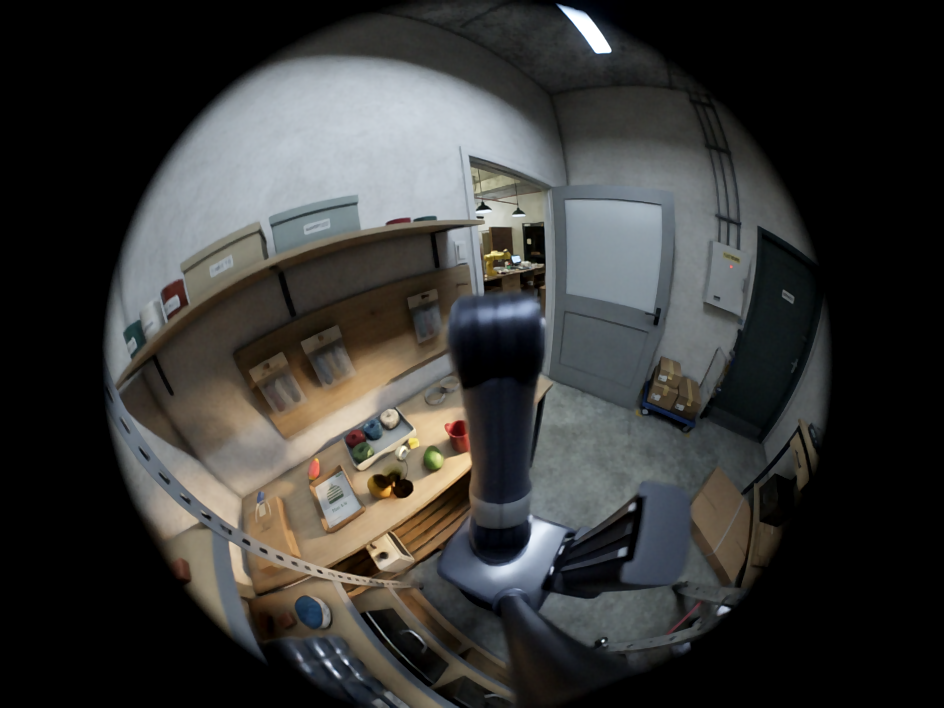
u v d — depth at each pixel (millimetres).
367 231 447
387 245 708
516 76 556
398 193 641
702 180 472
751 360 700
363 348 768
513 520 261
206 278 188
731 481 565
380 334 804
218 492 300
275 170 283
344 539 422
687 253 979
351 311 688
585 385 2008
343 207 388
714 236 674
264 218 346
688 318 1211
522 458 232
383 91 316
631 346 1489
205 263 173
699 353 1206
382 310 777
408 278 817
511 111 743
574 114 891
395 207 661
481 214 7539
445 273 926
